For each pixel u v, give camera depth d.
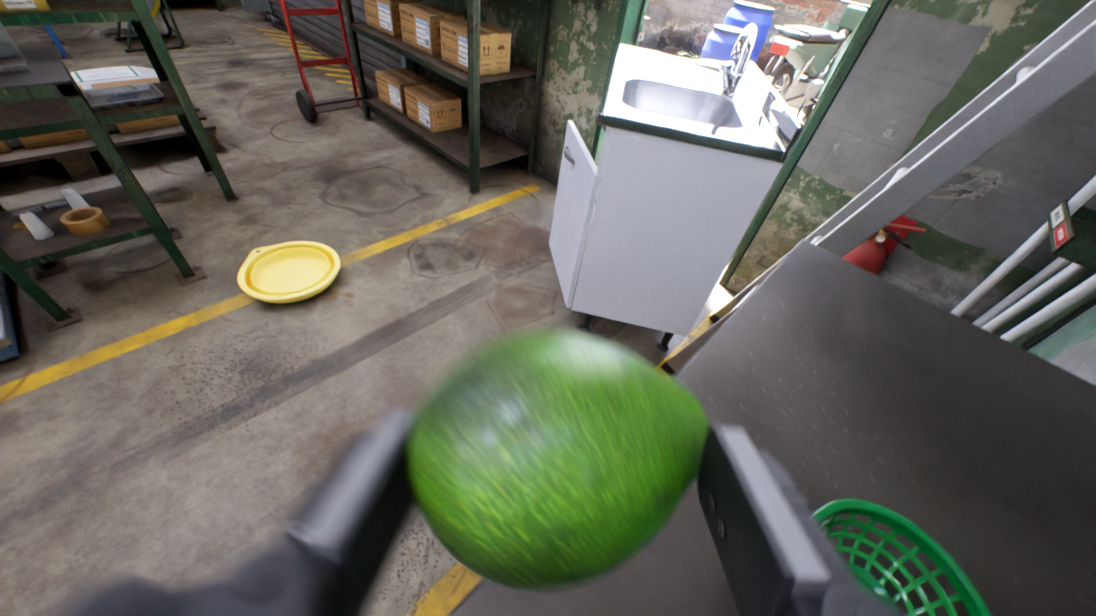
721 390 0.421
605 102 1.086
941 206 1.272
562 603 0.273
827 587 0.062
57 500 0.981
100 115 1.494
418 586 0.956
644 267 1.318
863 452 0.388
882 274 1.467
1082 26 0.788
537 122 2.333
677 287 1.347
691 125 1.053
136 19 1.419
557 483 0.070
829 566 0.066
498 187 2.363
